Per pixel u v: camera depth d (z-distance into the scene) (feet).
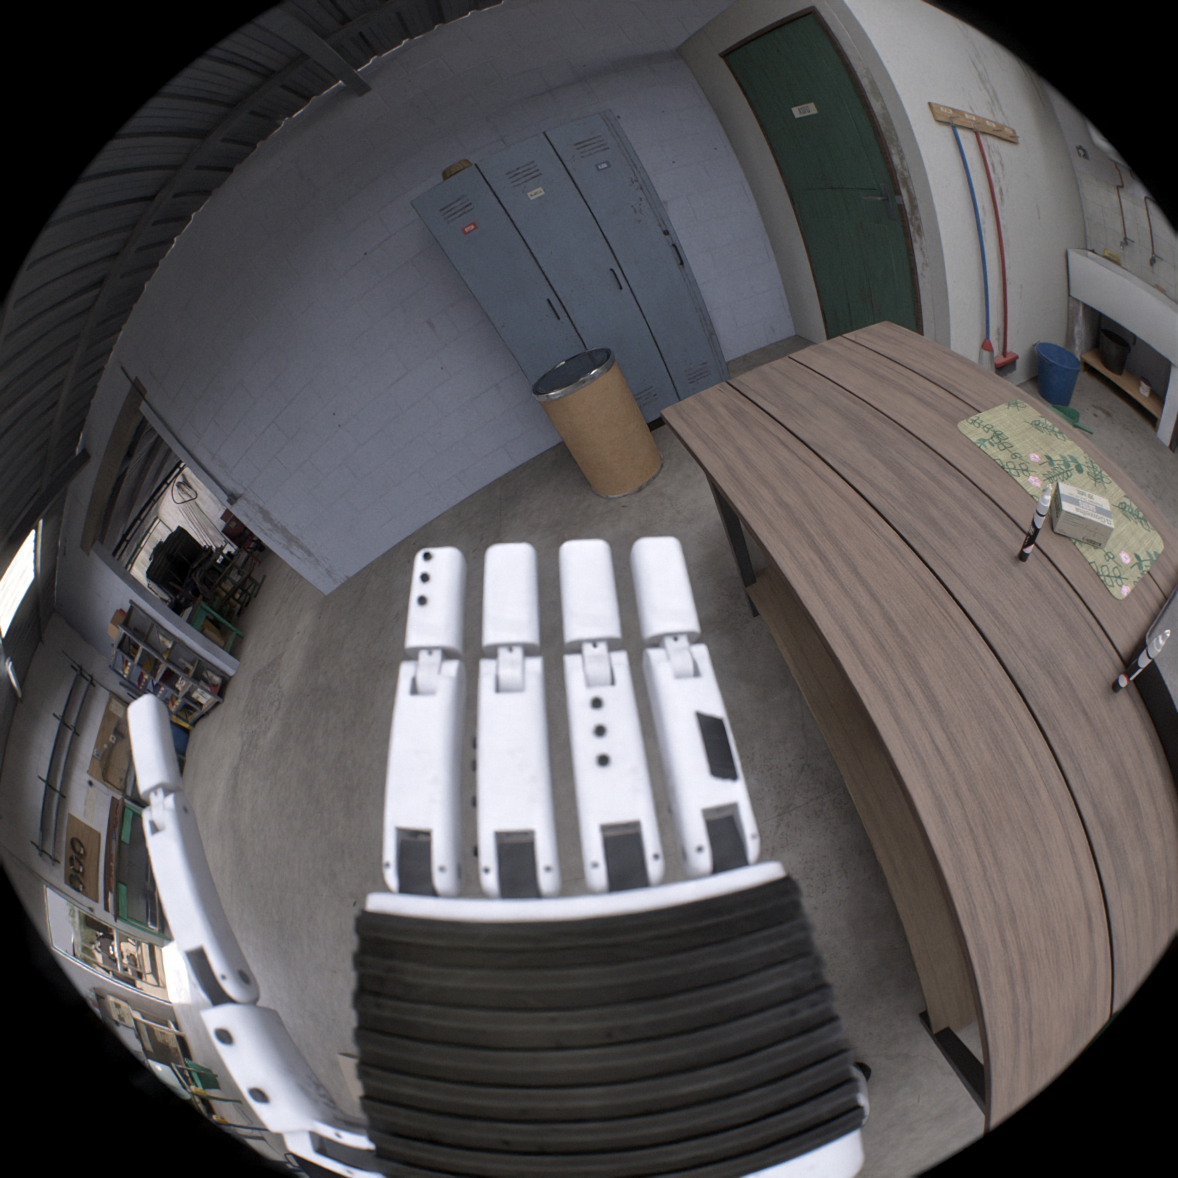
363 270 5.364
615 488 6.768
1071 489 0.981
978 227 2.333
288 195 3.545
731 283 7.050
